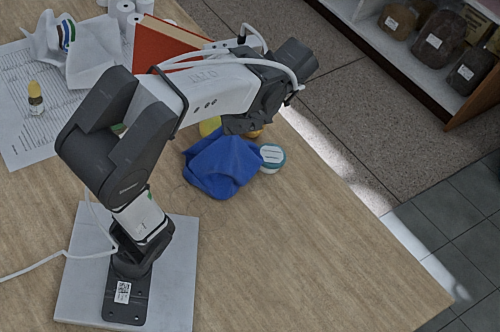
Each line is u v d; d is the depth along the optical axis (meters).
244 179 1.007
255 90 0.661
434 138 2.243
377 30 2.472
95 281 0.885
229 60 0.584
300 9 2.705
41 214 0.973
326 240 0.970
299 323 0.876
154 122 0.527
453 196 2.069
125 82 0.553
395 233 1.959
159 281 0.891
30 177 1.019
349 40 2.581
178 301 0.872
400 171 2.132
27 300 0.877
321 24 2.643
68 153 0.578
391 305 0.902
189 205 0.999
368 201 2.041
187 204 1.000
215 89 0.612
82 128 0.569
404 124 2.281
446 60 2.281
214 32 2.570
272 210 1.002
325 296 0.906
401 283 0.927
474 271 1.884
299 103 2.323
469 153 2.204
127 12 1.231
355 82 2.416
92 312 0.854
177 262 0.913
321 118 2.278
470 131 2.276
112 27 1.244
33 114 1.090
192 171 1.039
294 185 1.037
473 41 2.351
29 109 1.088
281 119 1.136
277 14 2.673
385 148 2.198
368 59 2.510
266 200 1.014
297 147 1.093
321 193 1.029
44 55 1.198
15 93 1.142
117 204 0.580
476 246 1.944
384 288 0.920
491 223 2.005
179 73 0.610
